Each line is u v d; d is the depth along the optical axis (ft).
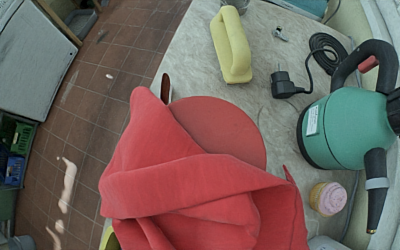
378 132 0.424
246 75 0.859
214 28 0.946
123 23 4.830
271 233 0.501
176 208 0.510
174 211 0.524
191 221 0.575
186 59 1.027
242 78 0.854
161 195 0.527
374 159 0.430
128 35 4.669
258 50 1.046
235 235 0.477
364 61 0.598
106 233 0.579
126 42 4.594
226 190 0.501
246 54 0.729
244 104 0.945
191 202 0.504
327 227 0.728
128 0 5.165
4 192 2.622
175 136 0.621
